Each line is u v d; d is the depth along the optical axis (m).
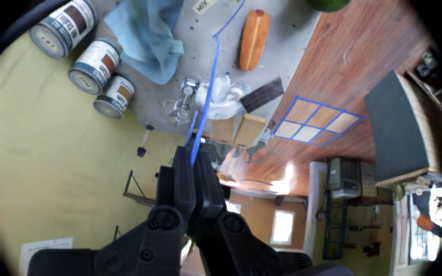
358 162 2.297
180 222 0.051
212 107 0.384
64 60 0.318
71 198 0.432
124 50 0.335
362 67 0.855
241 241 0.052
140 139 0.892
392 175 0.726
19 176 0.240
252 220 6.882
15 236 0.210
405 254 1.822
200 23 0.277
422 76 0.593
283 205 7.094
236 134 0.690
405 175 0.609
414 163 0.565
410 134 0.612
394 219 1.800
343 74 0.982
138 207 0.967
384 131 0.845
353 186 2.054
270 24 0.252
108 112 0.470
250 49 0.287
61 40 0.195
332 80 1.074
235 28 0.277
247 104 0.415
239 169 4.062
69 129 0.402
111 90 0.426
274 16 0.234
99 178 0.584
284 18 0.232
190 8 0.247
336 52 0.844
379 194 2.337
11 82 0.187
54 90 0.316
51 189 0.347
